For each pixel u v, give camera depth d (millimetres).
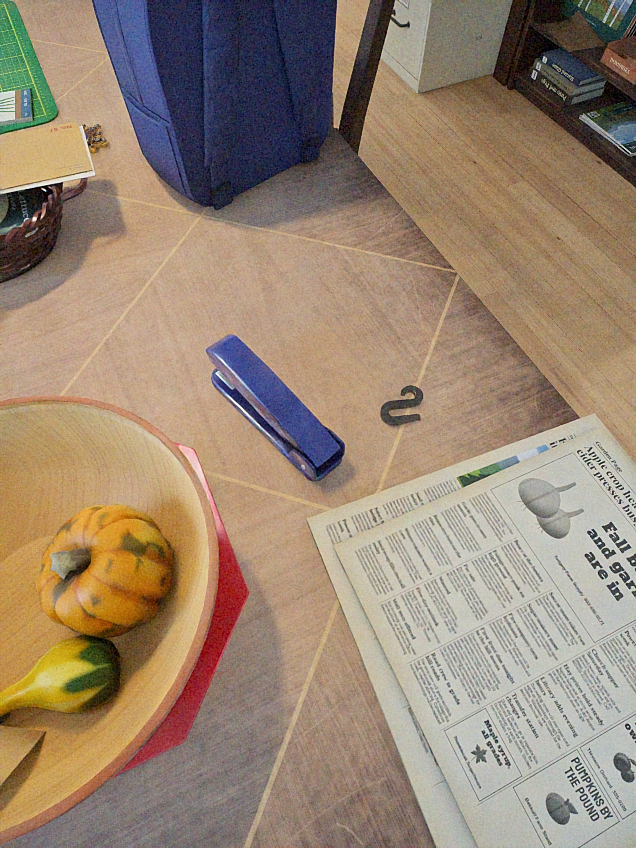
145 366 576
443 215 1843
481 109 2180
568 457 506
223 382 552
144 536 384
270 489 502
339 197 722
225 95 599
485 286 1670
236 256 663
